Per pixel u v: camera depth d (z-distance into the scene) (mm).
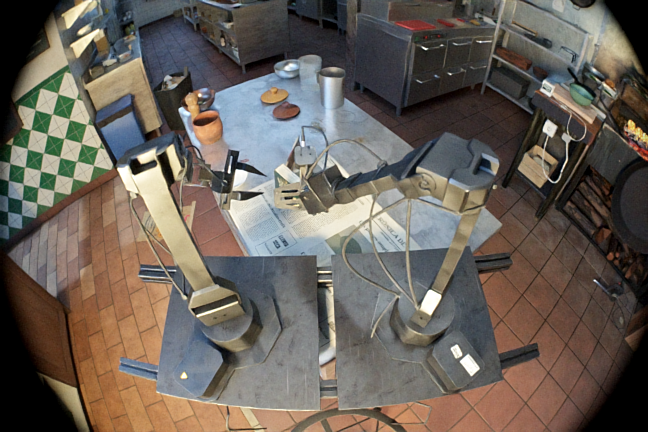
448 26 2306
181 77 2525
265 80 1488
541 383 1193
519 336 1413
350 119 1226
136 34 2741
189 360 519
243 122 1227
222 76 3517
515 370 1280
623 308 1374
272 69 3563
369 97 3044
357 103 2958
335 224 877
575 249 1776
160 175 360
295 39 4366
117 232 1916
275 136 1154
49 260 1690
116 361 1286
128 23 5819
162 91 2339
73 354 1242
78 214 2031
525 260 1752
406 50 2227
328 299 727
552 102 1456
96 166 2124
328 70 1240
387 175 399
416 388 534
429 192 325
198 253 451
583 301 1488
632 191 1271
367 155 1075
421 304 487
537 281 1639
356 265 738
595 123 1352
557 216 1993
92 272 1670
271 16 3142
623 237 1377
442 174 311
